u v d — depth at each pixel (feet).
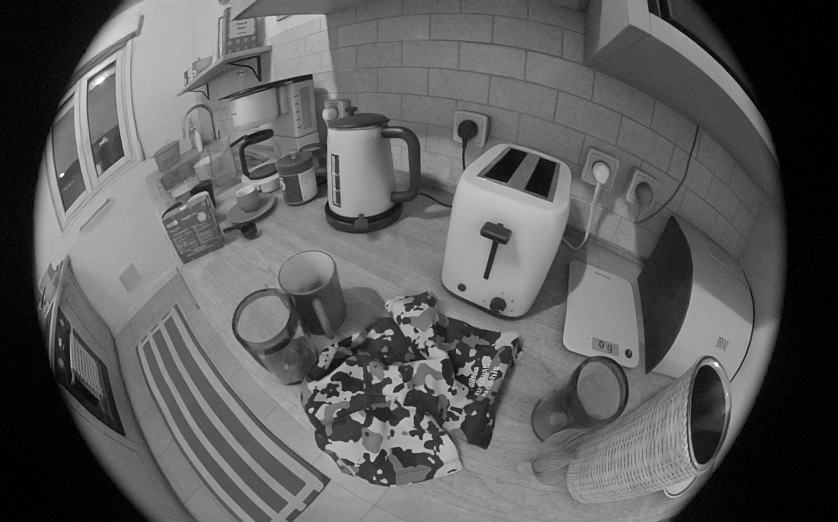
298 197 2.016
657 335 0.885
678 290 0.802
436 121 1.941
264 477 2.176
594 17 0.555
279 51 2.205
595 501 0.359
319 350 1.103
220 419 2.752
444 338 1.167
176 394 2.777
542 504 0.495
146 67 2.144
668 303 0.876
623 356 0.924
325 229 1.816
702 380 0.273
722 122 0.239
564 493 0.506
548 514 0.443
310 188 2.050
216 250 1.617
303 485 2.238
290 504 1.908
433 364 0.913
